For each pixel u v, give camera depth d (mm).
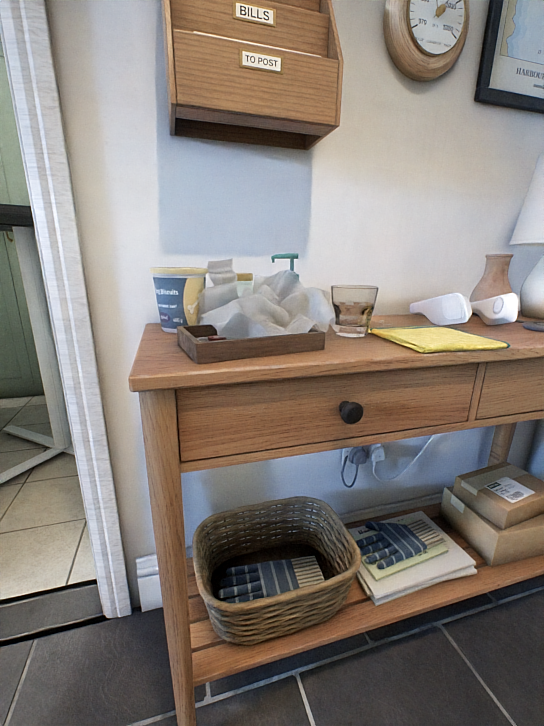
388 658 837
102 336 728
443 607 962
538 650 859
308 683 786
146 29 605
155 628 898
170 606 525
